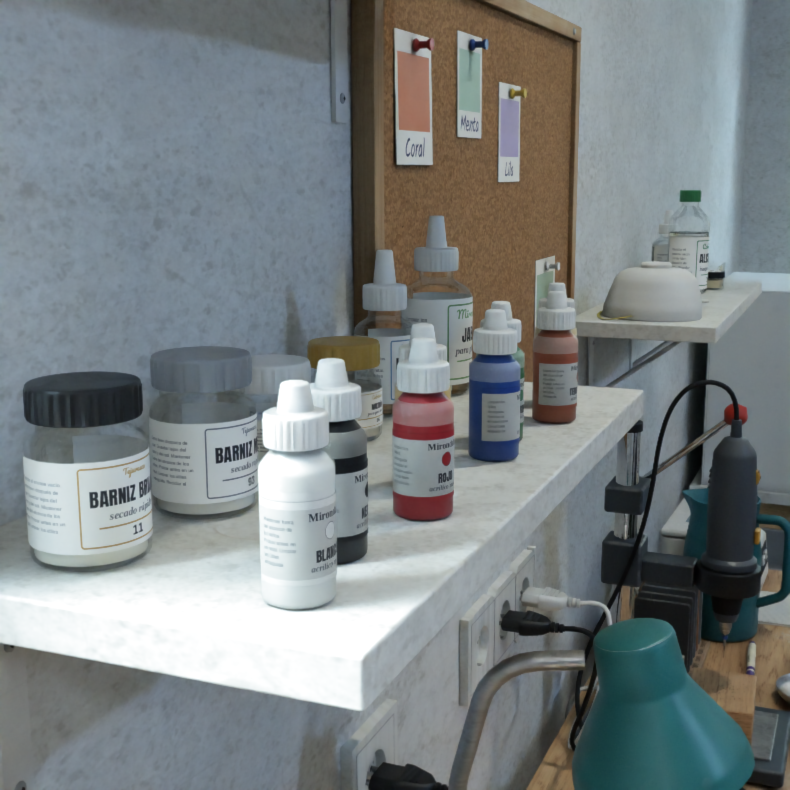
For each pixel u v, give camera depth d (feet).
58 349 1.611
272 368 1.719
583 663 2.208
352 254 2.507
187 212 1.890
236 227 2.040
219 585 1.294
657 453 3.980
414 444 1.500
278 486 1.189
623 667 2.139
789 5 9.501
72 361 1.642
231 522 1.525
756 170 9.831
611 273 5.060
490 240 3.272
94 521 1.314
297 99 2.219
